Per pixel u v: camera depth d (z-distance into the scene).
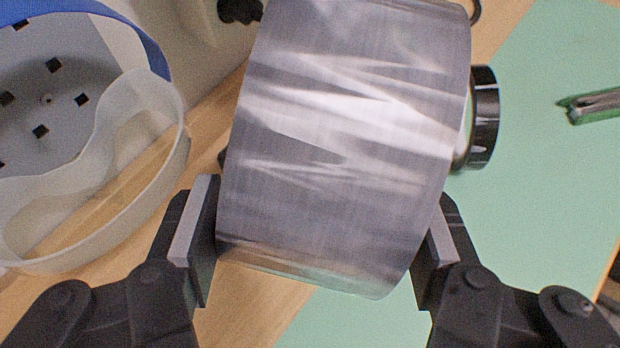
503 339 0.094
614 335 0.085
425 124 0.100
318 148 0.101
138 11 0.346
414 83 0.102
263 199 0.106
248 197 0.107
